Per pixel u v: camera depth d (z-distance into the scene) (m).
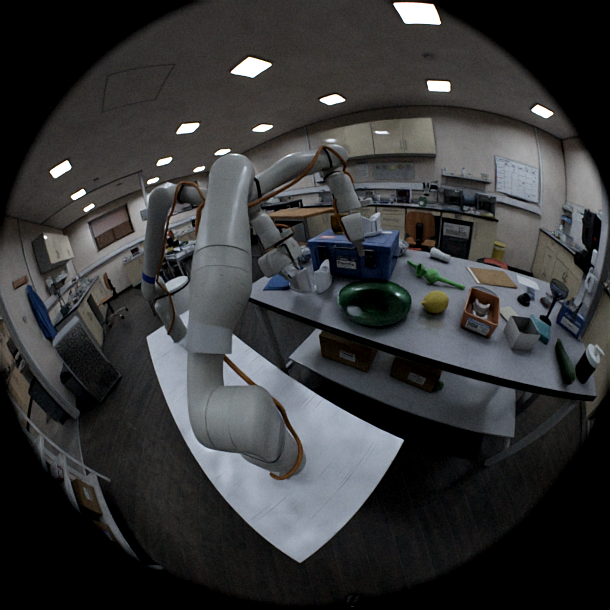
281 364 1.130
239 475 0.311
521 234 1.713
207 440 0.158
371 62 0.860
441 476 0.550
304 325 1.905
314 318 0.628
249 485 0.289
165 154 2.360
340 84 1.409
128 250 3.959
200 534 0.333
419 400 0.817
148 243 0.518
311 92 1.619
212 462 0.335
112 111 0.495
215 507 0.539
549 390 0.168
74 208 1.669
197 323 0.204
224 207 0.253
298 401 0.496
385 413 1.016
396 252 0.753
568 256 0.710
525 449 0.345
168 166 3.114
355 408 1.093
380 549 0.269
